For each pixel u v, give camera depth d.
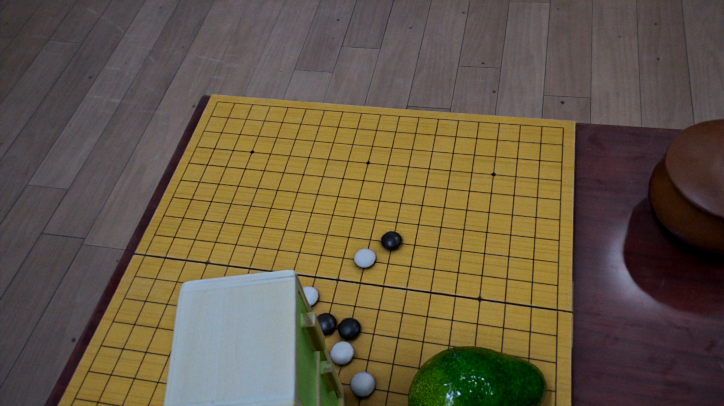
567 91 1.035
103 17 1.290
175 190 0.657
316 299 0.557
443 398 0.426
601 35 1.104
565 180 0.611
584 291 0.559
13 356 0.858
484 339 0.524
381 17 1.201
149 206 0.670
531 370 0.464
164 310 0.574
